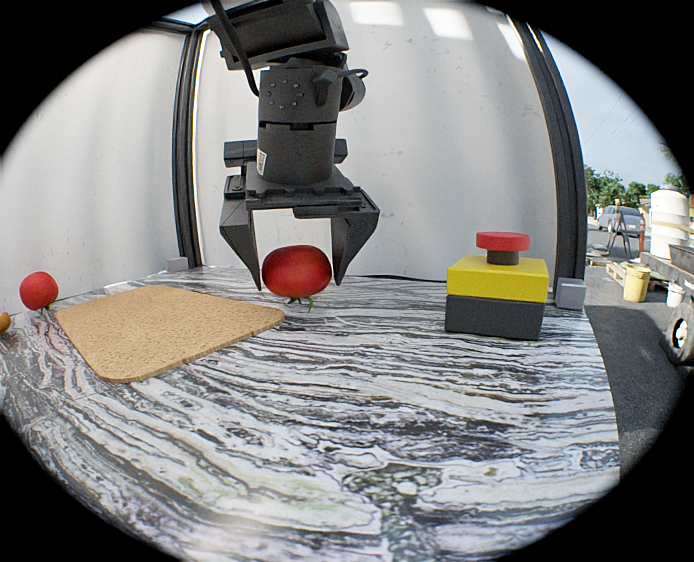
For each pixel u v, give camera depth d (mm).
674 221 1266
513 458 90
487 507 68
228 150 290
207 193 529
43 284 279
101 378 157
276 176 221
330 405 143
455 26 236
